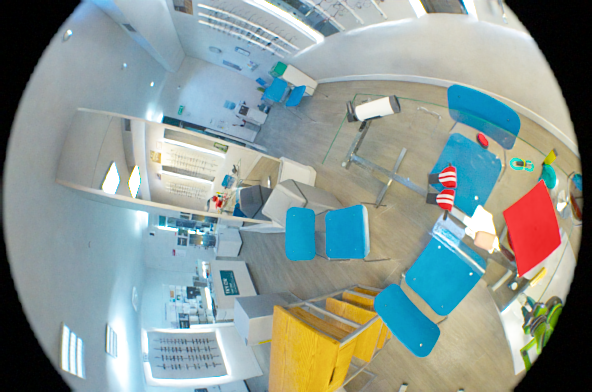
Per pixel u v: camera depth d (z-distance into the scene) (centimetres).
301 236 125.7
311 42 132.3
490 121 31.3
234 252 399.6
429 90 105.2
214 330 292.7
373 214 150.5
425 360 64.1
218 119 406.0
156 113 307.8
